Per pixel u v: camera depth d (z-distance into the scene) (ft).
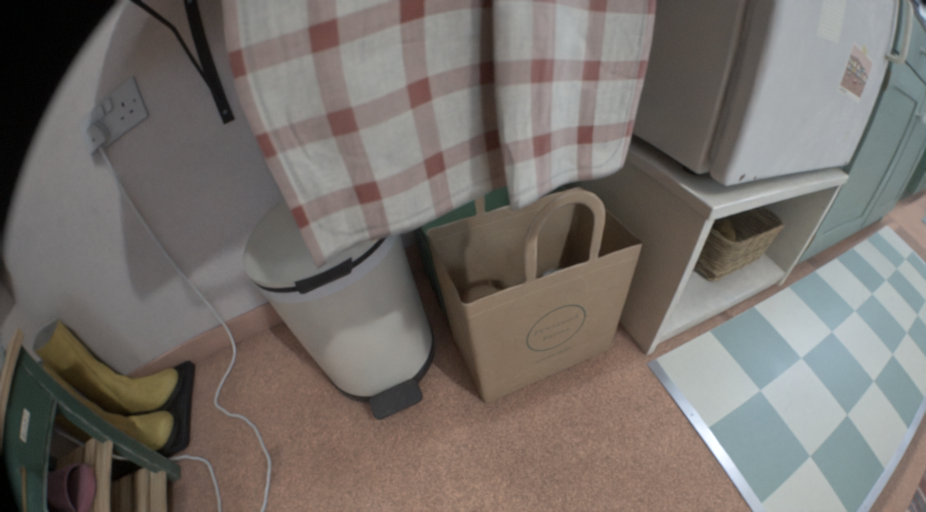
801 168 1.470
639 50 0.682
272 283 1.301
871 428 1.922
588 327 2.056
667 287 1.914
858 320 2.537
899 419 1.928
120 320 1.754
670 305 1.954
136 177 1.272
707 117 1.233
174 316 2.050
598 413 2.142
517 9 0.494
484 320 1.584
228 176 1.659
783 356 2.335
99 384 1.622
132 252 1.542
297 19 0.374
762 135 1.156
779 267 2.700
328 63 0.458
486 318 1.580
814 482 1.764
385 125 0.601
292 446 2.014
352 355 1.779
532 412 2.157
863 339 2.407
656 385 2.243
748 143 1.162
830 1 0.656
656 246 1.866
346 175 0.643
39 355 1.061
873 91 1.181
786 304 2.646
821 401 2.094
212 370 2.357
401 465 1.965
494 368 1.930
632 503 1.813
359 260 1.421
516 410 2.167
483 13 0.528
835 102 1.152
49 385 0.819
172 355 2.216
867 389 2.116
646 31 0.644
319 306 1.457
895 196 3.122
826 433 1.948
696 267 2.633
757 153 1.232
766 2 0.711
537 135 0.709
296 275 1.298
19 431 0.482
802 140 1.287
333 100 0.514
